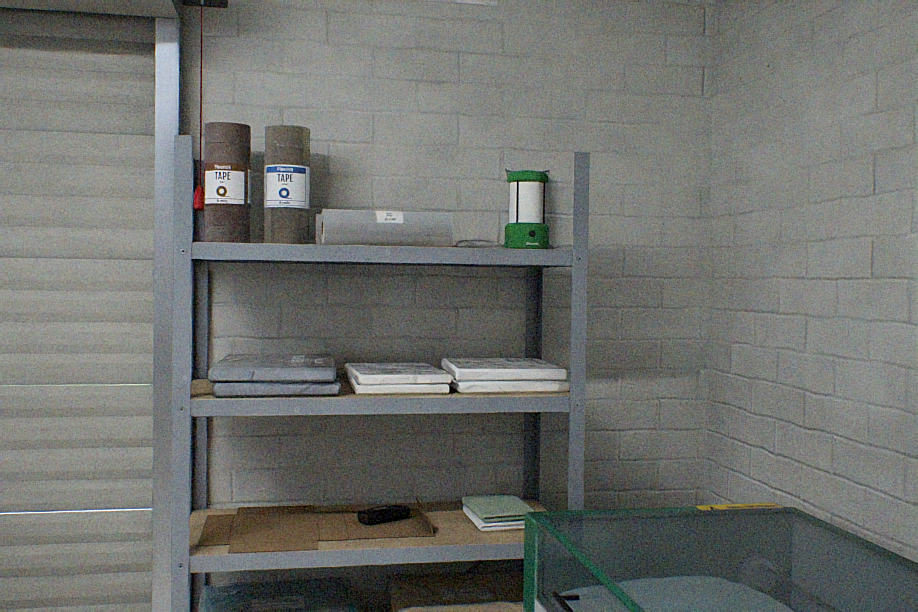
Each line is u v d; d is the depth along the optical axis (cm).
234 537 202.6
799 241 209.2
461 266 238.6
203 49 227.7
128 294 222.6
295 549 194.3
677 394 253.5
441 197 239.8
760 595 171.5
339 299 235.6
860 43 187.5
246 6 229.4
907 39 173.2
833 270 196.0
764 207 224.7
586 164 203.0
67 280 219.5
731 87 242.2
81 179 220.4
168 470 220.3
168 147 218.4
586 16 245.8
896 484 175.0
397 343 238.6
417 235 206.7
